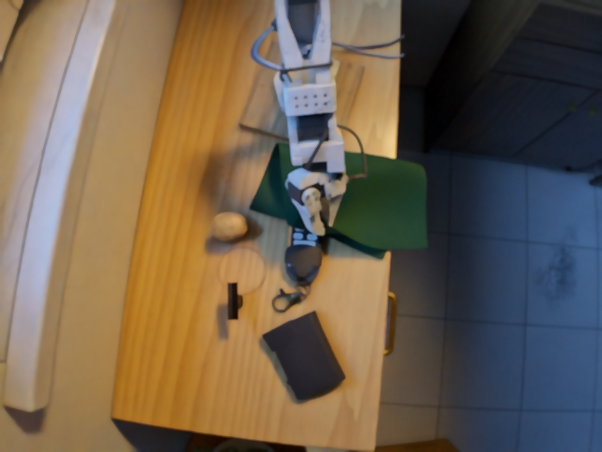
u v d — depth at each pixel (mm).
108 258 504
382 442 1273
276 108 590
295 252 543
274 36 627
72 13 381
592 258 1371
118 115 491
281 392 531
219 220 526
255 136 596
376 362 536
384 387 1306
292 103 400
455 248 1386
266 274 560
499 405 1287
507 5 775
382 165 559
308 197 457
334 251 564
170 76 617
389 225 566
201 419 525
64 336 414
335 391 530
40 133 356
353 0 639
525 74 865
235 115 603
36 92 365
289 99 397
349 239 560
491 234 1393
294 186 466
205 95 610
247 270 561
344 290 554
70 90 364
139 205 583
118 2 389
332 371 509
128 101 512
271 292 555
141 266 564
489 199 1416
